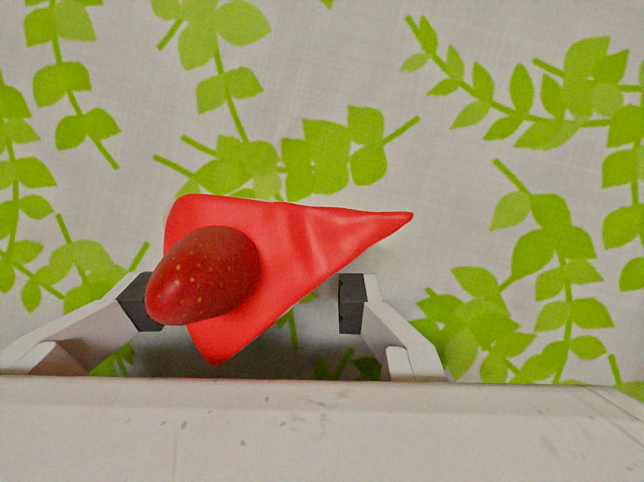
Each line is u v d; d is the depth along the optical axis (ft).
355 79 0.442
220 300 0.171
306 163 0.454
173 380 0.178
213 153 0.458
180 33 0.446
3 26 0.455
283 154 0.454
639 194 0.440
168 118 0.456
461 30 0.431
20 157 0.469
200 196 0.245
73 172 0.468
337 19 0.436
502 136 0.441
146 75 0.453
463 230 0.453
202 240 0.175
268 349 0.479
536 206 0.447
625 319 0.455
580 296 0.455
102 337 0.275
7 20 0.454
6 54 0.458
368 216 0.253
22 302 0.488
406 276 0.462
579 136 0.437
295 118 0.449
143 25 0.447
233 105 0.451
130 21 0.447
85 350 0.264
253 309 0.249
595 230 0.446
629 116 0.432
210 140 0.457
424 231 0.455
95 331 0.267
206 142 0.457
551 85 0.433
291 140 0.452
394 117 0.444
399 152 0.448
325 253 0.258
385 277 0.463
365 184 0.453
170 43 0.448
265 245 0.246
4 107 0.464
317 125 0.449
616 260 0.448
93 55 0.453
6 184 0.474
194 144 0.458
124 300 0.279
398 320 0.248
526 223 0.449
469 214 0.451
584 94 0.432
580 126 0.436
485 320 0.463
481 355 0.467
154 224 0.470
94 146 0.464
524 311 0.459
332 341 0.474
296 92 0.446
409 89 0.440
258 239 0.246
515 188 0.446
